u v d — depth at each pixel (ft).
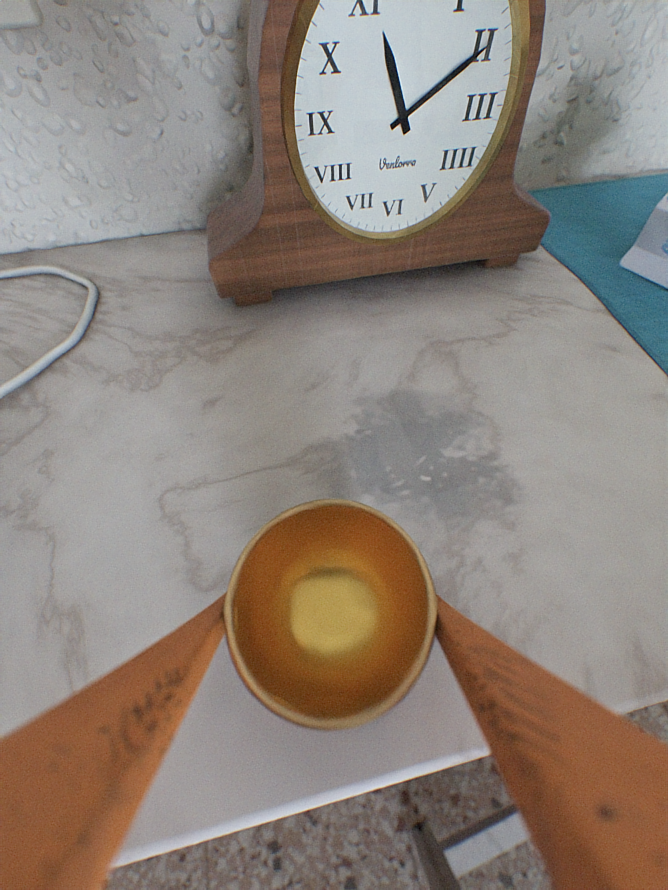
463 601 0.510
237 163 0.991
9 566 0.550
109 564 0.548
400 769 0.415
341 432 0.673
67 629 0.501
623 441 0.650
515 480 0.612
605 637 0.483
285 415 0.697
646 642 0.478
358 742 0.428
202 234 1.074
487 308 0.861
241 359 0.783
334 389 0.731
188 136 0.920
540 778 0.187
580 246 0.994
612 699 0.446
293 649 0.453
